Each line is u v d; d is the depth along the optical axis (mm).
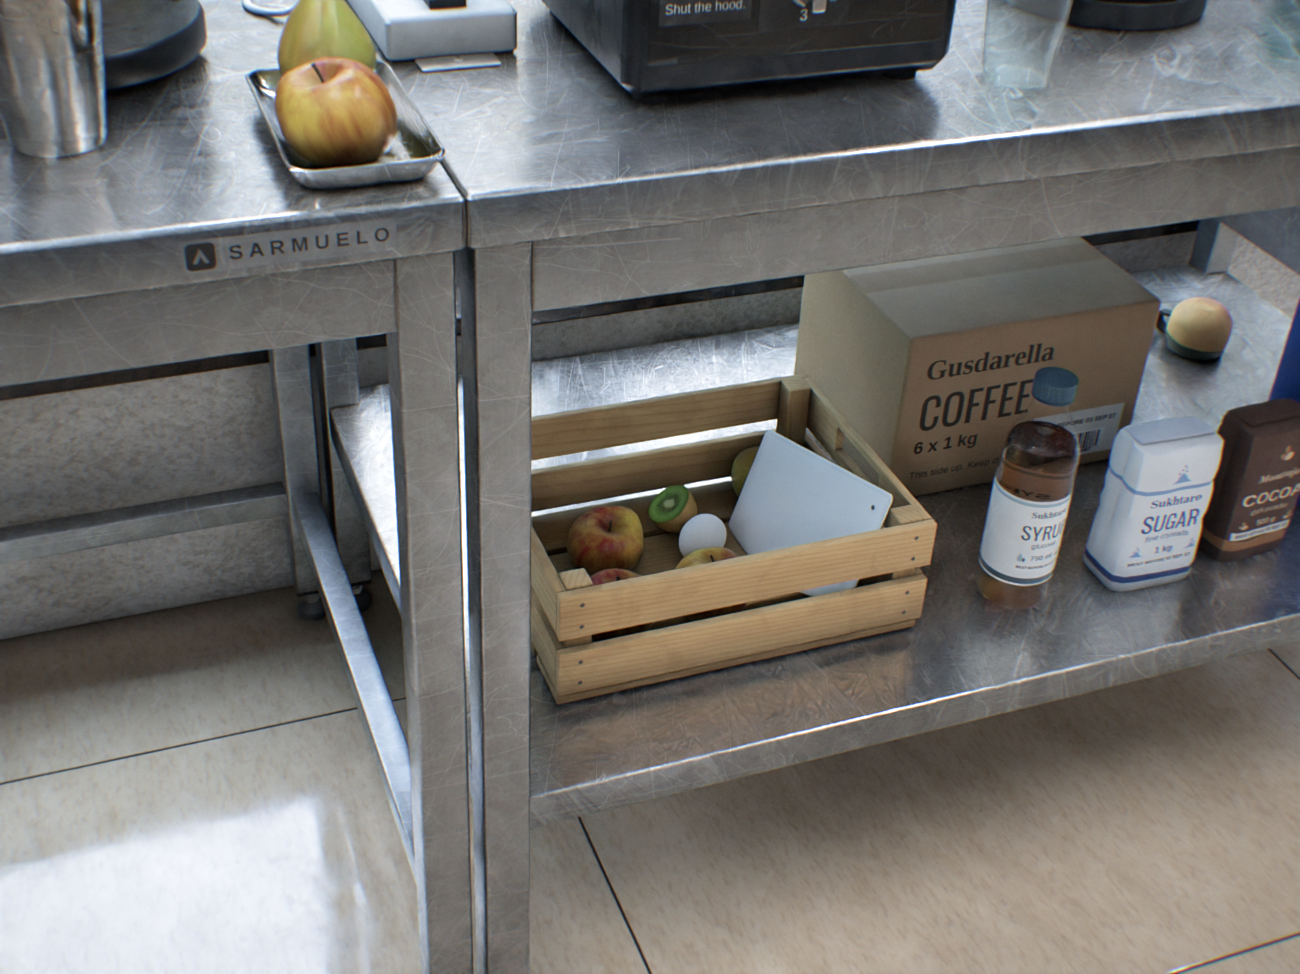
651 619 1405
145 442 1847
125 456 1847
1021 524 1514
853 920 1631
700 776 1403
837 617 1489
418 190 1010
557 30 1264
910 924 1631
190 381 1825
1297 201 1278
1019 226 1190
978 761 1828
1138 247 2229
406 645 1232
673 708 1437
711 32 1110
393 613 1997
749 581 1423
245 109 1105
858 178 1106
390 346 1084
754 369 1934
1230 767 1839
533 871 1666
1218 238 2169
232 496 1860
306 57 1046
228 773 1761
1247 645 1587
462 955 1415
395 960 1565
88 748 1782
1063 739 1865
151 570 1944
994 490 1530
